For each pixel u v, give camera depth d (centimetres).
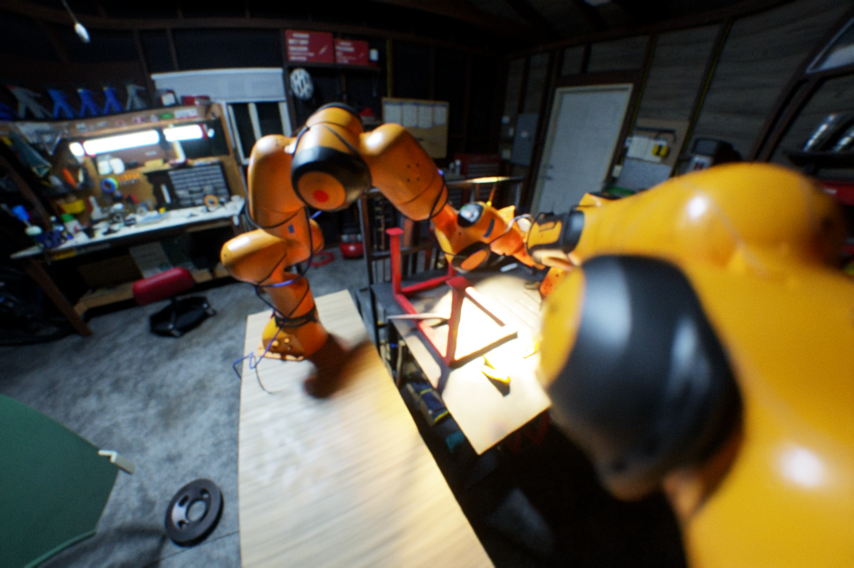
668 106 193.2
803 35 119.4
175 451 114.7
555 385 10.6
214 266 235.1
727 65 148.8
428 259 122.6
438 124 331.9
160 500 93.2
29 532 43.6
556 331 11.2
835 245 8.9
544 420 65.3
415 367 167.7
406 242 109.5
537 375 14.0
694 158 155.8
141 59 168.3
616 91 229.3
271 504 39.6
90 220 187.9
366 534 36.9
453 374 67.5
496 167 361.3
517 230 61.7
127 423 122.8
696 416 5.7
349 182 34.1
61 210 170.5
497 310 88.1
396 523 38.5
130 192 201.6
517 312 90.4
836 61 115.1
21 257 134.8
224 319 213.5
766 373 5.7
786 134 133.0
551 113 291.4
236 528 90.0
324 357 71.1
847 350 5.6
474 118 362.6
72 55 149.1
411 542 36.1
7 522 41.8
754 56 135.7
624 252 10.9
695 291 7.8
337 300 95.4
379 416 56.1
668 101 191.9
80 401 128.6
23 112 136.0
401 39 261.6
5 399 44.7
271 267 55.4
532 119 316.8
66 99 153.3
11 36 135.3
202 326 204.1
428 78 304.9
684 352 6.8
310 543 35.1
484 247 56.9
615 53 216.6
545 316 12.7
